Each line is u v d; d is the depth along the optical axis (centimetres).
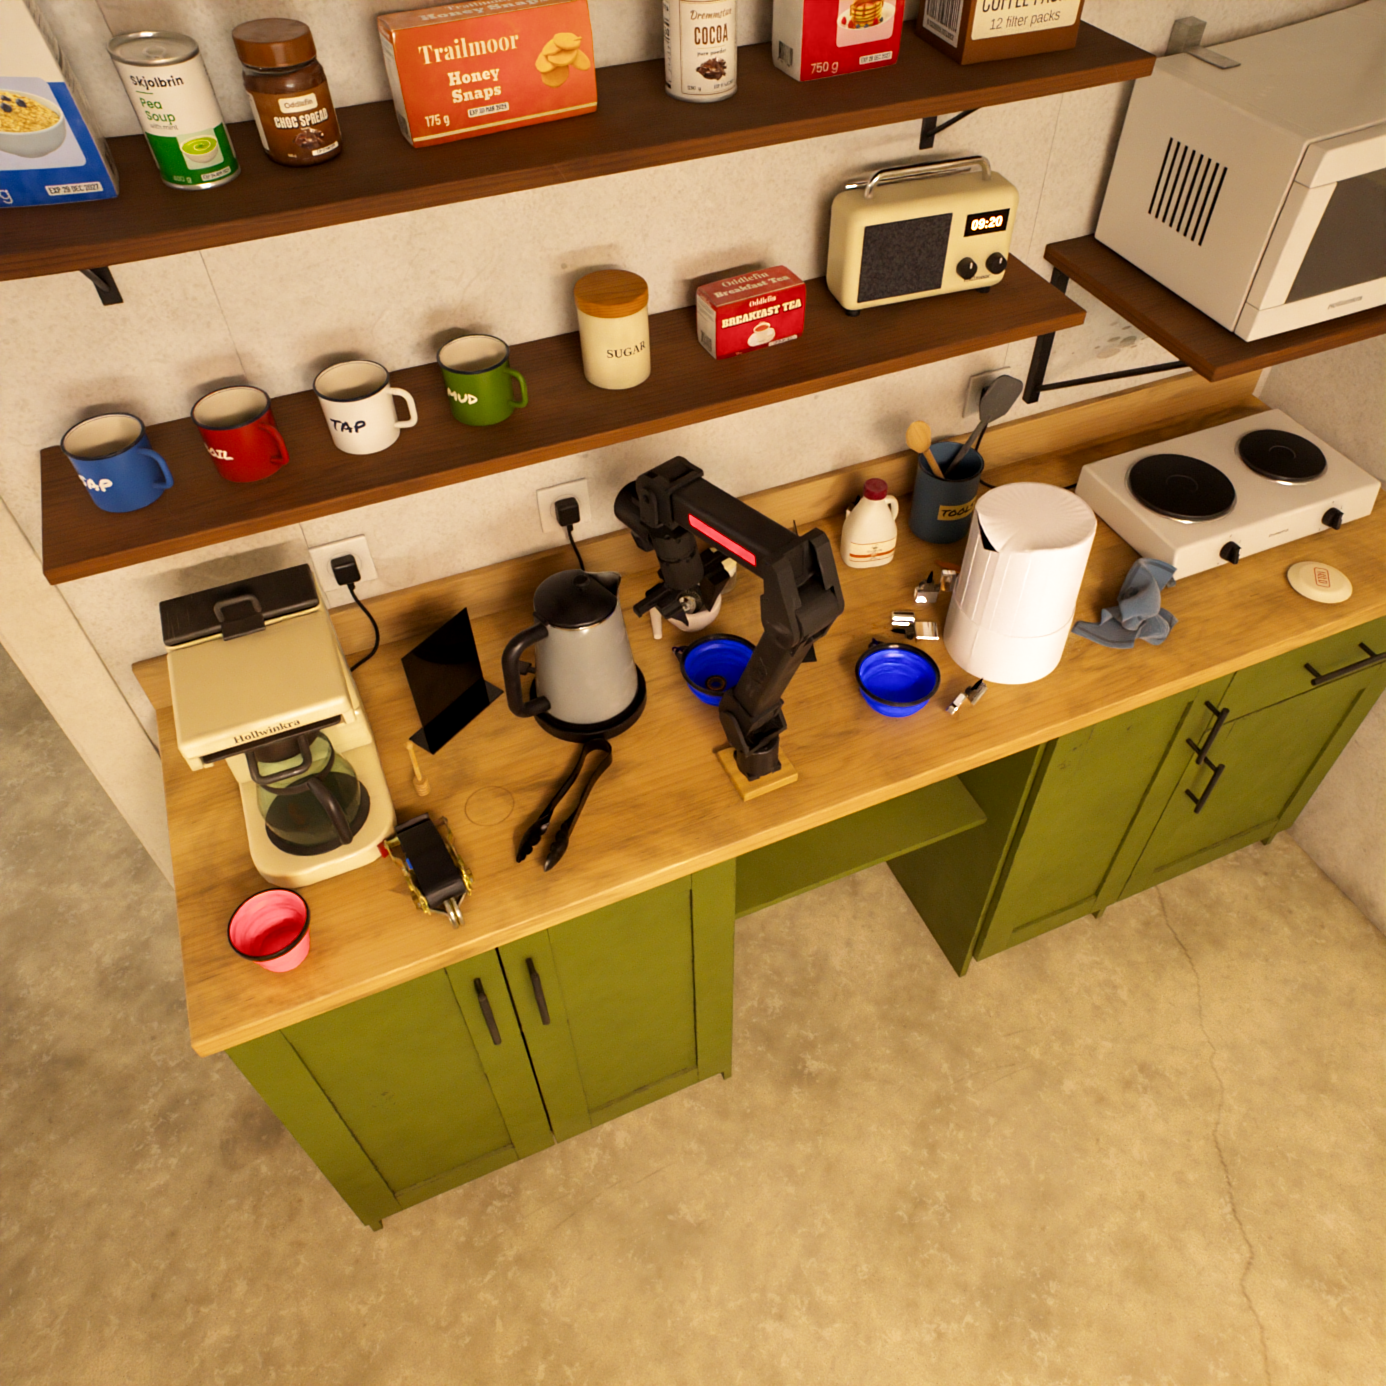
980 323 152.4
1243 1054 220.8
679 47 117.4
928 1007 227.9
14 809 263.7
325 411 128.5
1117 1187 203.6
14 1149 210.0
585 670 151.9
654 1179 205.0
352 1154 169.8
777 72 127.3
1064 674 169.5
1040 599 155.8
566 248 143.0
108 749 167.5
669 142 113.5
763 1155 207.8
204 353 133.4
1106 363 200.7
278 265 129.8
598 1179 205.0
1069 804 190.8
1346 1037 223.2
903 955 236.0
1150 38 157.1
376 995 141.6
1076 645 173.8
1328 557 188.0
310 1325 189.0
